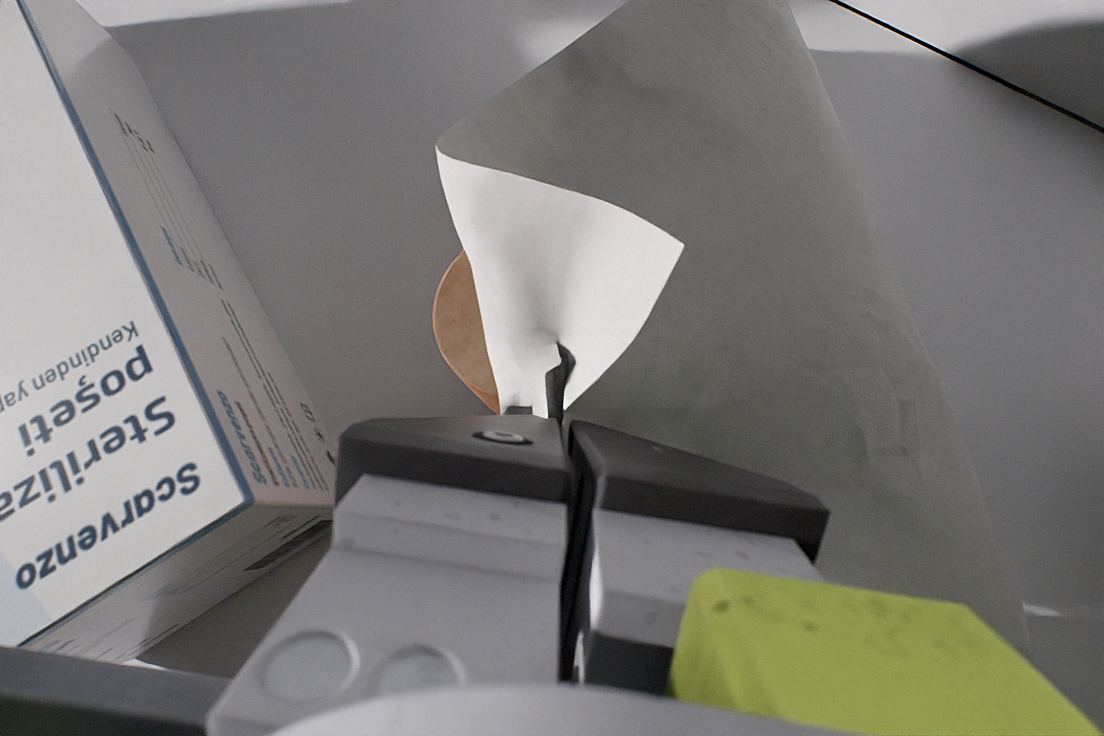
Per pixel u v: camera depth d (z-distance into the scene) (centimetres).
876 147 22.9
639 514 6.0
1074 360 20.0
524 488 6.0
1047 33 21.0
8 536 13.5
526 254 10.8
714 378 13.0
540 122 13.1
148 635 18.2
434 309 12.7
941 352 20.4
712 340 12.9
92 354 14.7
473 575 5.2
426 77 25.7
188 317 16.2
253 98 26.1
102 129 18.6
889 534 13.8
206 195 24.9
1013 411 19.7
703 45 14.2
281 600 19.8
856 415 14.1
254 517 14.4
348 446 5.9
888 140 23.0
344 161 24.8
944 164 22.5
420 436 6.2
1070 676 17.4
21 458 14.0
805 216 14.3
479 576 5.2
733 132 14.1
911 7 23.3
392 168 24.5
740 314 13.2
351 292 23.0
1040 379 19.9
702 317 12.9
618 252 10.0
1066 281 20.8
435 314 12.7
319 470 18.4
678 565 5.2
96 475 13.8
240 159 25.2
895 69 23.9
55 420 14.2
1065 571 18.2
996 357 20.2
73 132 16.8
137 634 17.3
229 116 26.0
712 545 5.6
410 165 24.4
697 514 6.0
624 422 12.9
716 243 13.3
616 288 10.0
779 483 6.8
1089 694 17.2
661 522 5.9
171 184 21.6
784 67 14.8
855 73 24.0
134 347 14.6
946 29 23.1
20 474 13.9
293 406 19.6
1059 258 21.1
